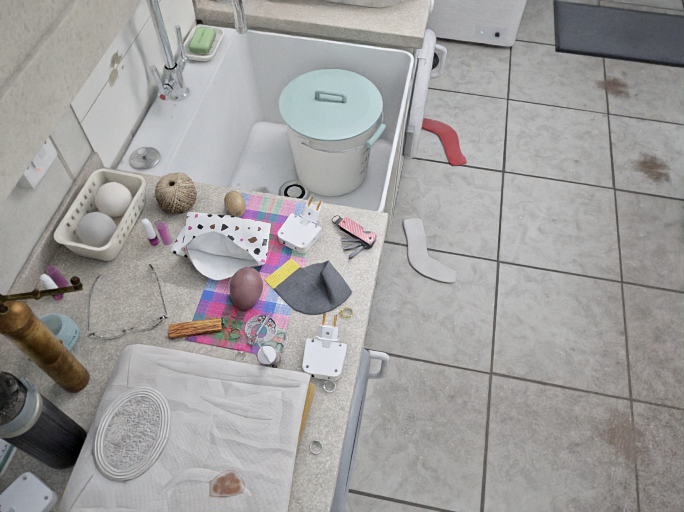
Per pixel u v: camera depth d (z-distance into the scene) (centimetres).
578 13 302.6
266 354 89.7
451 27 278.5
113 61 118.9
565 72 277.3
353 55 153.2
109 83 119.1
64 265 107.5
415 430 180.9
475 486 171.8
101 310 102.3
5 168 51.5
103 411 84.9
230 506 78.4
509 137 252.6
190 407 85.7
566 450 177.8
